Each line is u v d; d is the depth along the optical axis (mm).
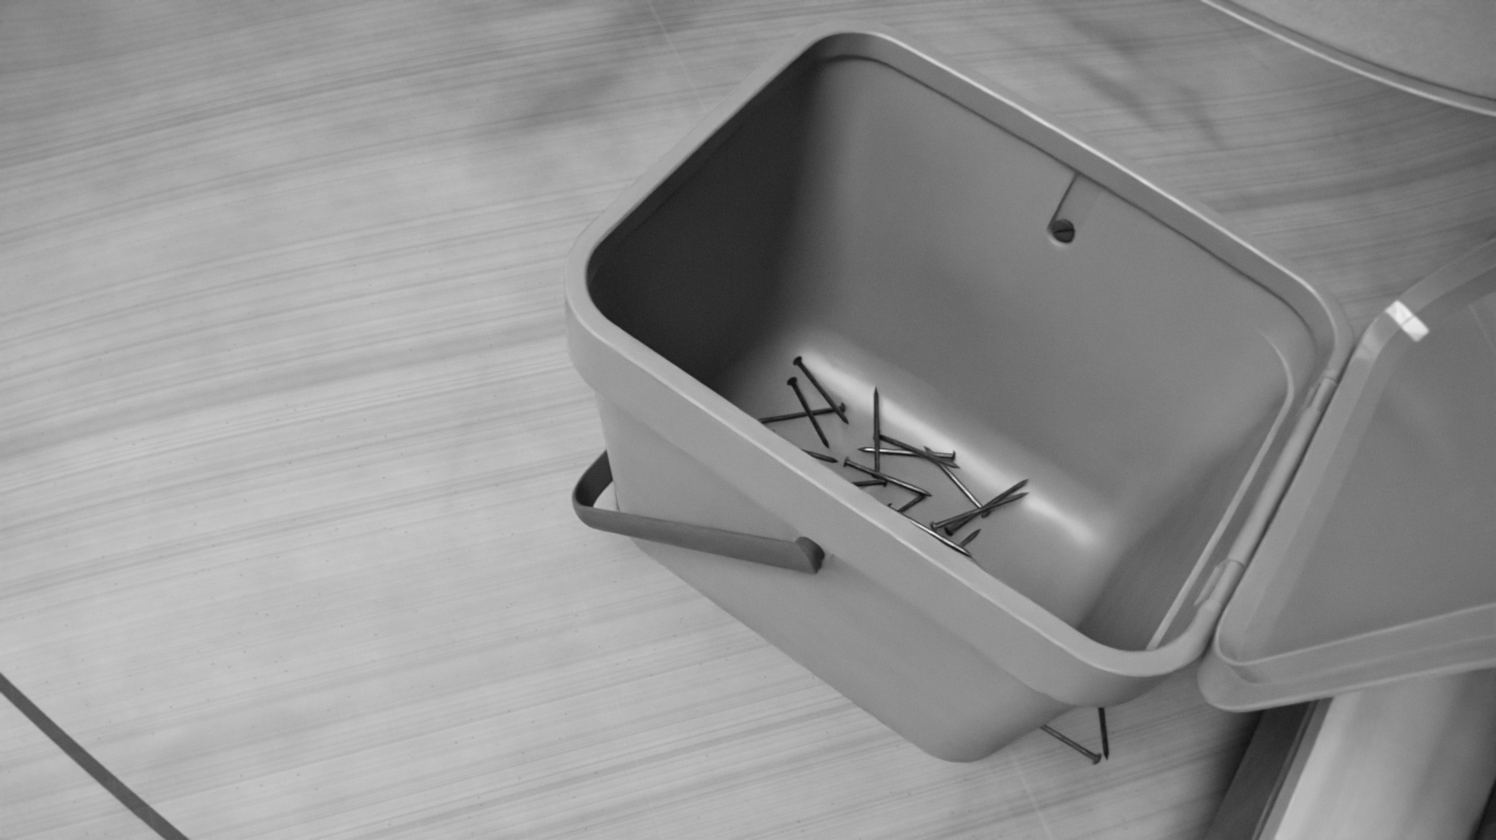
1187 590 323
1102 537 493
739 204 405
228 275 543
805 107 401
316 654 468
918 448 519
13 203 558
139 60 604
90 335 526
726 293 448
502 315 542
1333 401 302
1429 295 304
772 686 473
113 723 451
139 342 525
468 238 560
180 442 505
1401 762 348
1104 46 652
